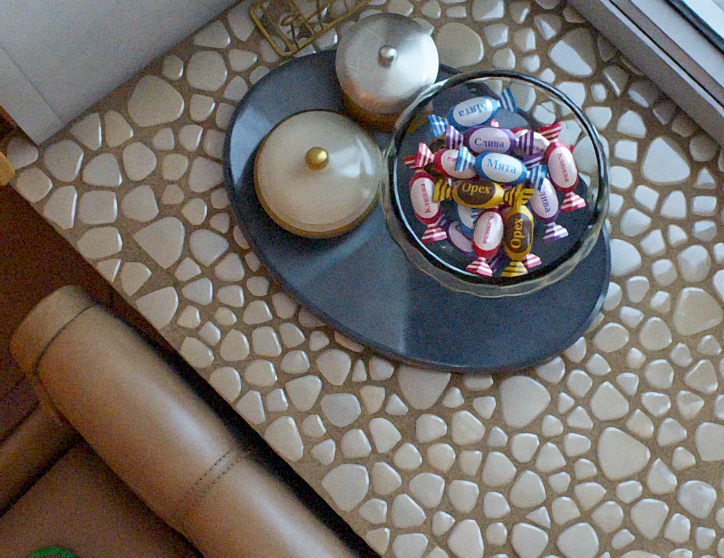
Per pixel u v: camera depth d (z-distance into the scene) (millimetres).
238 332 1172
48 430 1481
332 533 1162
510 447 1160
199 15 1184
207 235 1183
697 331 1174
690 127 1197
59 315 1154
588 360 1170
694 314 1175
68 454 1554
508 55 1204
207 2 1170
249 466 1155
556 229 1062
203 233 1183
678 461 1159
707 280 1180
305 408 1164
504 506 1153
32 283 2030
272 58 1204
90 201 1187
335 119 1128
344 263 1159
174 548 1544
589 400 1166
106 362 1145
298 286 1156
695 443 1162
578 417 1163
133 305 1176
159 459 1138
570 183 1058
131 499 1552
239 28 1208
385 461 1159
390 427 1163
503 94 1069
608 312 1176
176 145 1195
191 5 1153
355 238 1162
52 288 2029
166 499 1155
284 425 1162
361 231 1163
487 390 1167
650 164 1192
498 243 1042
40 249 2036
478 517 1153
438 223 1075
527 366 1149
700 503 1154
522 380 1167
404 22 1102
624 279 1180
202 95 1201
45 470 1572
